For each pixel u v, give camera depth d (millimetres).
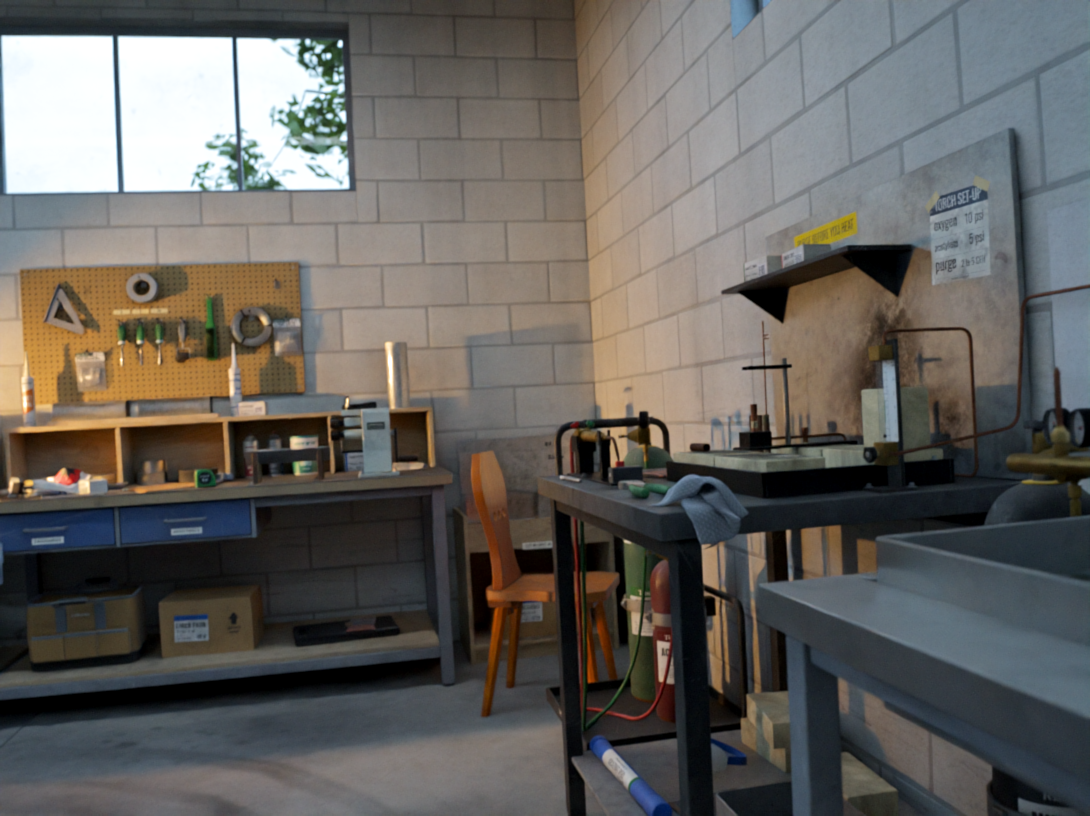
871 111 1990
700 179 2979
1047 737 612
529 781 2598
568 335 4413
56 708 3501
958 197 1684
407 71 4256
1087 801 622
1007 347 1580
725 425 2895
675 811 1964
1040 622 784
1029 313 1555
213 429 4036
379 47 4229
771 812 1781
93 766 2863
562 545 2317
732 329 2796
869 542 2098
